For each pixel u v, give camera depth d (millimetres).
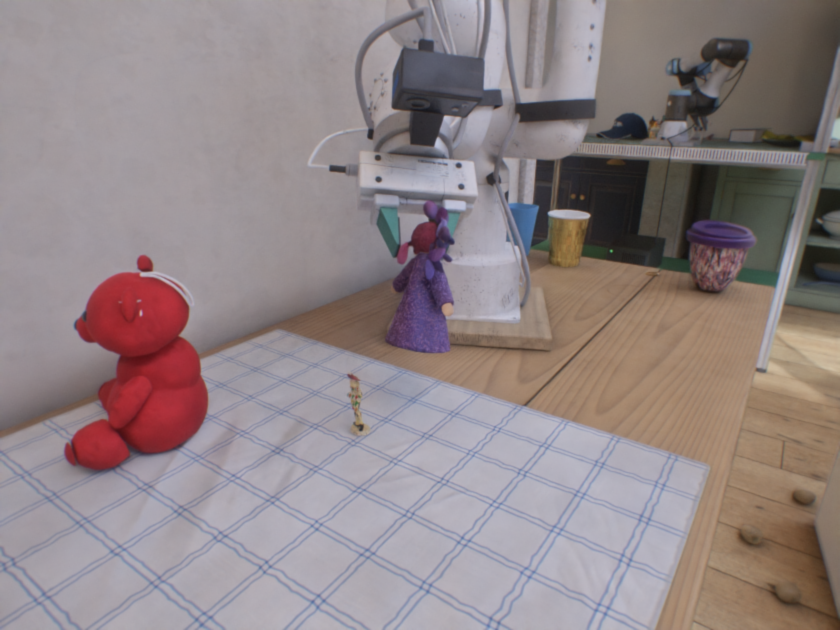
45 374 537
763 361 2361
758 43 2813
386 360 645
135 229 582
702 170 3685
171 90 583
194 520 391
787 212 3096
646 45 3099
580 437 497
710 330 745
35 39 475
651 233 3430
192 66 597
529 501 415
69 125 510
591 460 464
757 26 2796
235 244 691
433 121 472
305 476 440
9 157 477
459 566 356
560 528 389
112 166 549
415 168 497
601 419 528
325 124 776
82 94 514
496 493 423
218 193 656
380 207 477
